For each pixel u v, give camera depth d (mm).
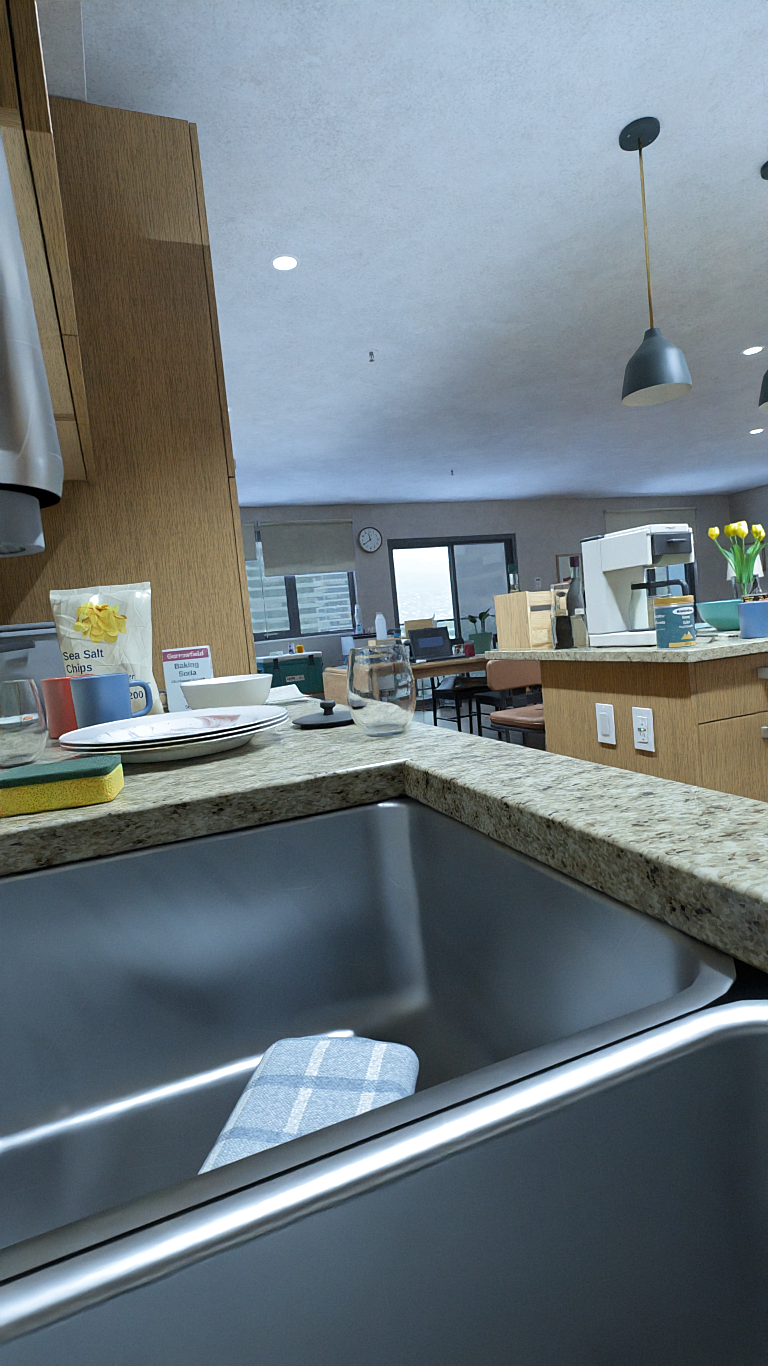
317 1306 195
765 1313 259
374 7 1576
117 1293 175
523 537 8639
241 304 2906
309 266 2658
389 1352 203
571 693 2075
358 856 620
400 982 632
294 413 4398
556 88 1874
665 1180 242
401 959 630
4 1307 170
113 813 542
